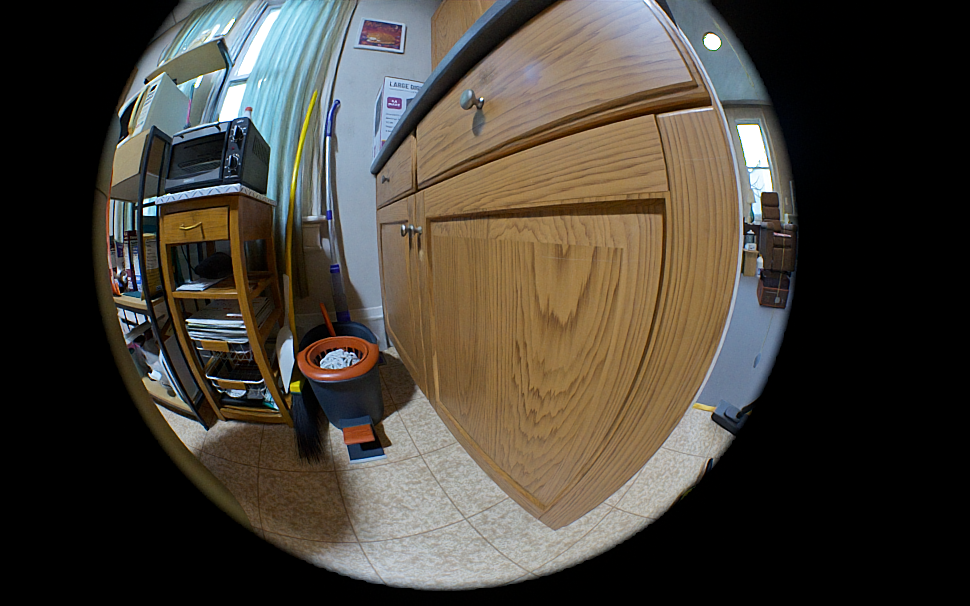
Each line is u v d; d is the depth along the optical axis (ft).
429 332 1.564
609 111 0.403
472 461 1.238
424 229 1.522
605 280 0.462
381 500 0.751
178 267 1.249
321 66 2.635
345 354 1.856
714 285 0.190
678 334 0.257
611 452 0.300
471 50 0.804
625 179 0.395
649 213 0.364
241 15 1.373
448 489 0.927
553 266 0.619
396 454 1.316
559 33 0.440
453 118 1.085
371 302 3.303
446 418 1.403
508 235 0.805
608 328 0.441
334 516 0.444
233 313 1.390
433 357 1.551
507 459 0.735
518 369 0.745
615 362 0.409
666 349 0.277
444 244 1.270
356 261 3.192
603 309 0.461
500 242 0.840
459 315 1.154
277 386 1.354
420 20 3.411
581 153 0.497
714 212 0.194
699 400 0.671
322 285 2.954
